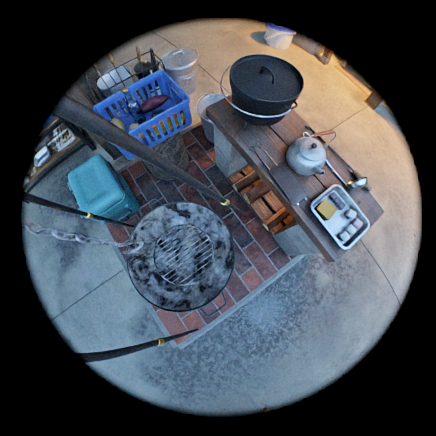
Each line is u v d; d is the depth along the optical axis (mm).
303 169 622
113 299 977
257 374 887
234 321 960
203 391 859
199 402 839
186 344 924
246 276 1009
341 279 1016
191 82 1239
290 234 822
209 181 1149
